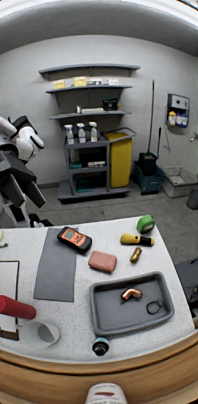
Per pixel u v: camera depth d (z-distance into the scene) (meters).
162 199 2.021
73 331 0.269
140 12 0.369
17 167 0.233
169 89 1.490
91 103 1.626
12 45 0.784
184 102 1.516
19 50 0.939
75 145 1.500
